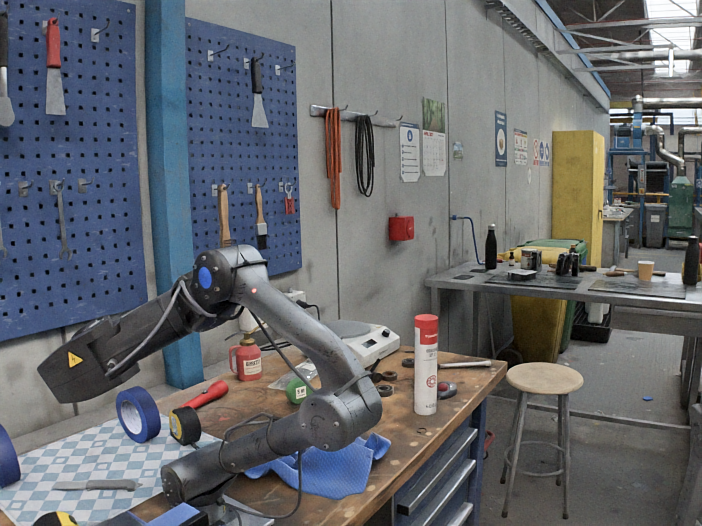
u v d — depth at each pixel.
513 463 2.025
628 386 3.315
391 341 1.623
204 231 1.480
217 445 0.781
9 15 0.938
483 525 2.004
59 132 1.080
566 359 3.927
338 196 2.032
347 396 0.534
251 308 0.594
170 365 1.381
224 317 0.642
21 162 1.009
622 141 9.978
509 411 3.081
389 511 1.116
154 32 1.238
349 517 0.813
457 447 1.386
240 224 1.602
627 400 3.098
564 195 5.425
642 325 2.191
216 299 0.607
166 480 0.709
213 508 0.742
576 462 2.434
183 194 1.332
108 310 1.225
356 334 1.576
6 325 1.000
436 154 2.848
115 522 0.608
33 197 1.041
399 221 2.407
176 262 1.328
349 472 0.934
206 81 1.440
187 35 1.364
